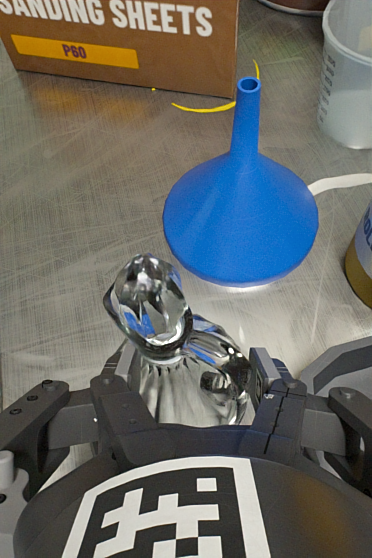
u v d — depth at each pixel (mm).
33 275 336
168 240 333
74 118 419
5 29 420
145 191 369
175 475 65
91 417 149
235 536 52
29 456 127
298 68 431
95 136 405
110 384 152
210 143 391
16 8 397
